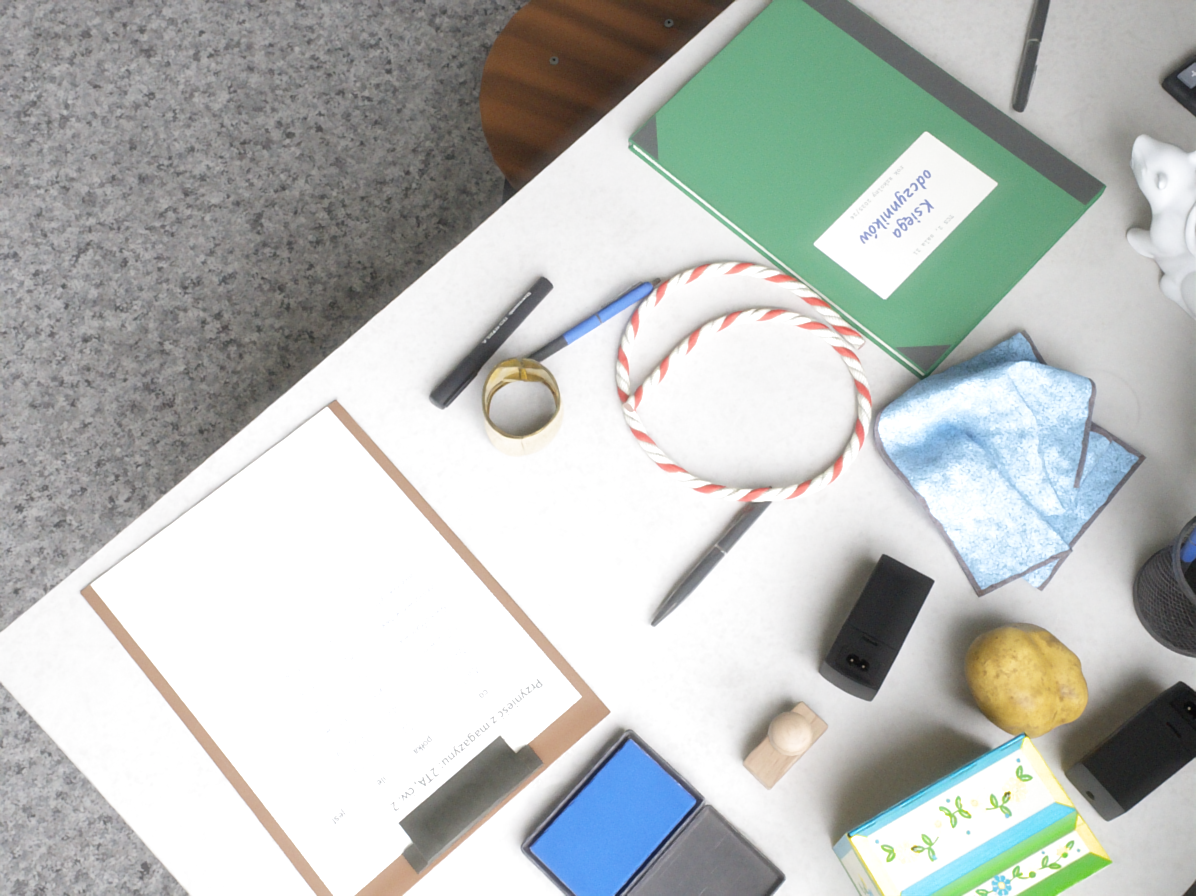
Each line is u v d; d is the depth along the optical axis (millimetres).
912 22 1312
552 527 1162
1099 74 1290
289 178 2144
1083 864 991
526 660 1123
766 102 1271
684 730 1107
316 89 2193
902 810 1003
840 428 1186
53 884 1822
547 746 1102
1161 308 1215
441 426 1193
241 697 1119
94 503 1983
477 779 1090
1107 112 1277
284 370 2043
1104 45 1299
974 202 1234
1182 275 1194
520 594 1144
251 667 1126
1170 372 1196
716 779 1094
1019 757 1013
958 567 1145
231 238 2113
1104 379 1195
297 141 2164
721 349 1211
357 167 2148
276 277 2091
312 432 1189
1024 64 1284
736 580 1145
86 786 1859
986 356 1194
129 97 2193
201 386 2037
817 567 1147
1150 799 1085
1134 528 1153
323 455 1183
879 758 1097
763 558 1150
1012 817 1000
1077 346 1205
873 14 1316
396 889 1071
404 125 2171
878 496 1166
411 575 1148
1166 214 1175
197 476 1183
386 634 1132
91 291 2088
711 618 1135
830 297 1208
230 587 1147
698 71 1301
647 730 1107
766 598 1140
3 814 1851
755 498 1149
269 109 2183
